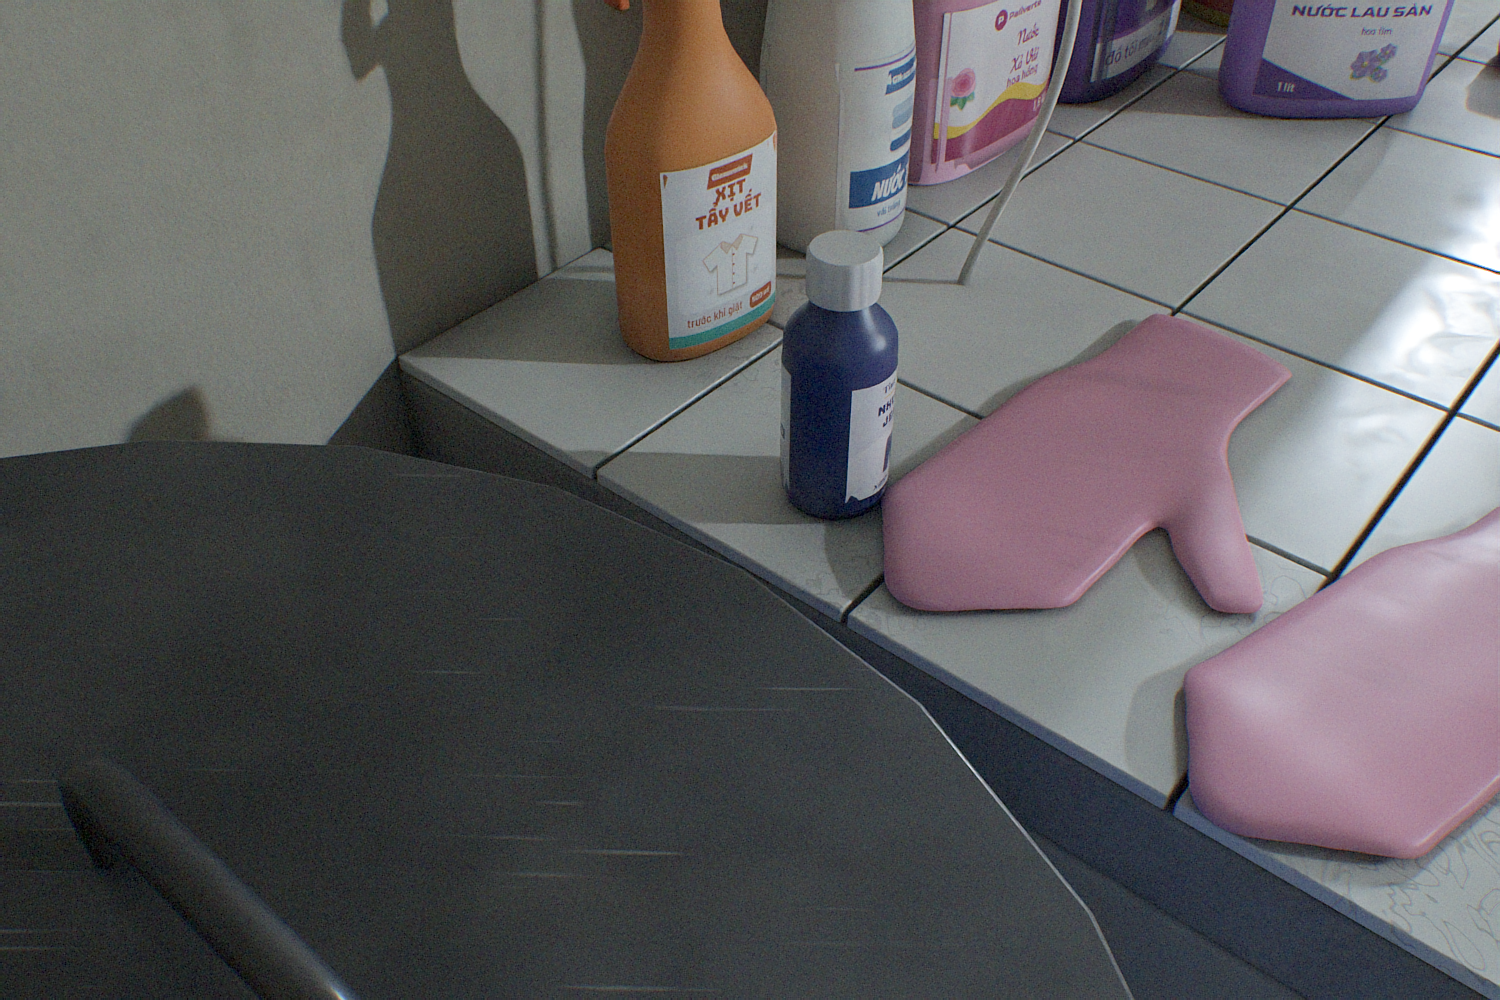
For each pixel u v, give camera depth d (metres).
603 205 0.759
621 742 0.326
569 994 0.275
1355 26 0.849
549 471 0.636
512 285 0.729
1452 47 0.990
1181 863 0.479
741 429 0.634
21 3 0.475
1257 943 0.474
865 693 0.337
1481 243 0.766
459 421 0.670
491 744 0.325
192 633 0.355
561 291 0.731
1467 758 0.472
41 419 0.547
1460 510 0.586
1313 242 0.768
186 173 0.551
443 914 0.289
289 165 0.588
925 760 0.321
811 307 0.531
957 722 0.524
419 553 0.378
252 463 0.410
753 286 0.674
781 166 0.731
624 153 0.608
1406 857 0.444
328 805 0.312
